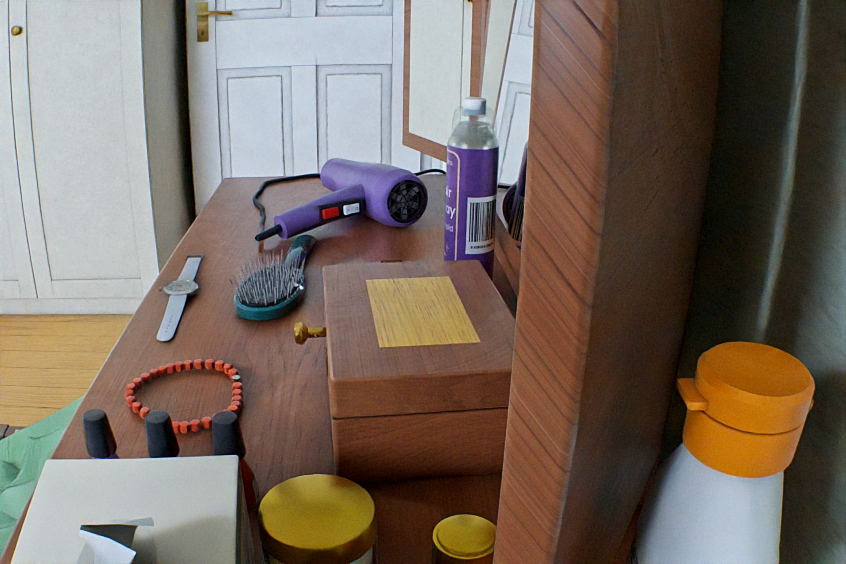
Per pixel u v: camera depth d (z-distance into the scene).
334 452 0.474
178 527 0.328
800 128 0.331
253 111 2.569
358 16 2.474
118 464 0.370
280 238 0.948
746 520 0.184
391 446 0.475
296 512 0.379
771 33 0.348
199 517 0.336
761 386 0.181
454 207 0.723
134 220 2.265
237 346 0.666
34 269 2.296
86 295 2.352
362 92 2.591
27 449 0.874
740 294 0.406
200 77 2.488
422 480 0.490
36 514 0.322
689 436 0.197
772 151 0.362
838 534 0.289
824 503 0.305
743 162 0.396
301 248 0.874
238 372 0.609
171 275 0.824
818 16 0.299
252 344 0.671
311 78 2.543
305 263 0.865
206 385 0.598
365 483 0.486
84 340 2.238
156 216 2.305
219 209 1.067
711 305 0.445
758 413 0.176
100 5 1.986
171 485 0.358
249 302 0.716
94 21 2.004
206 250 0.903
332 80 2.560
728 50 0.402
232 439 0.434
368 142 2.667
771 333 0.369
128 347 0.655
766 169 0.370
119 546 0.254
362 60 2.539
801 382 0.182
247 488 0.448
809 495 0.320
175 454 0.439
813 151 0.320
